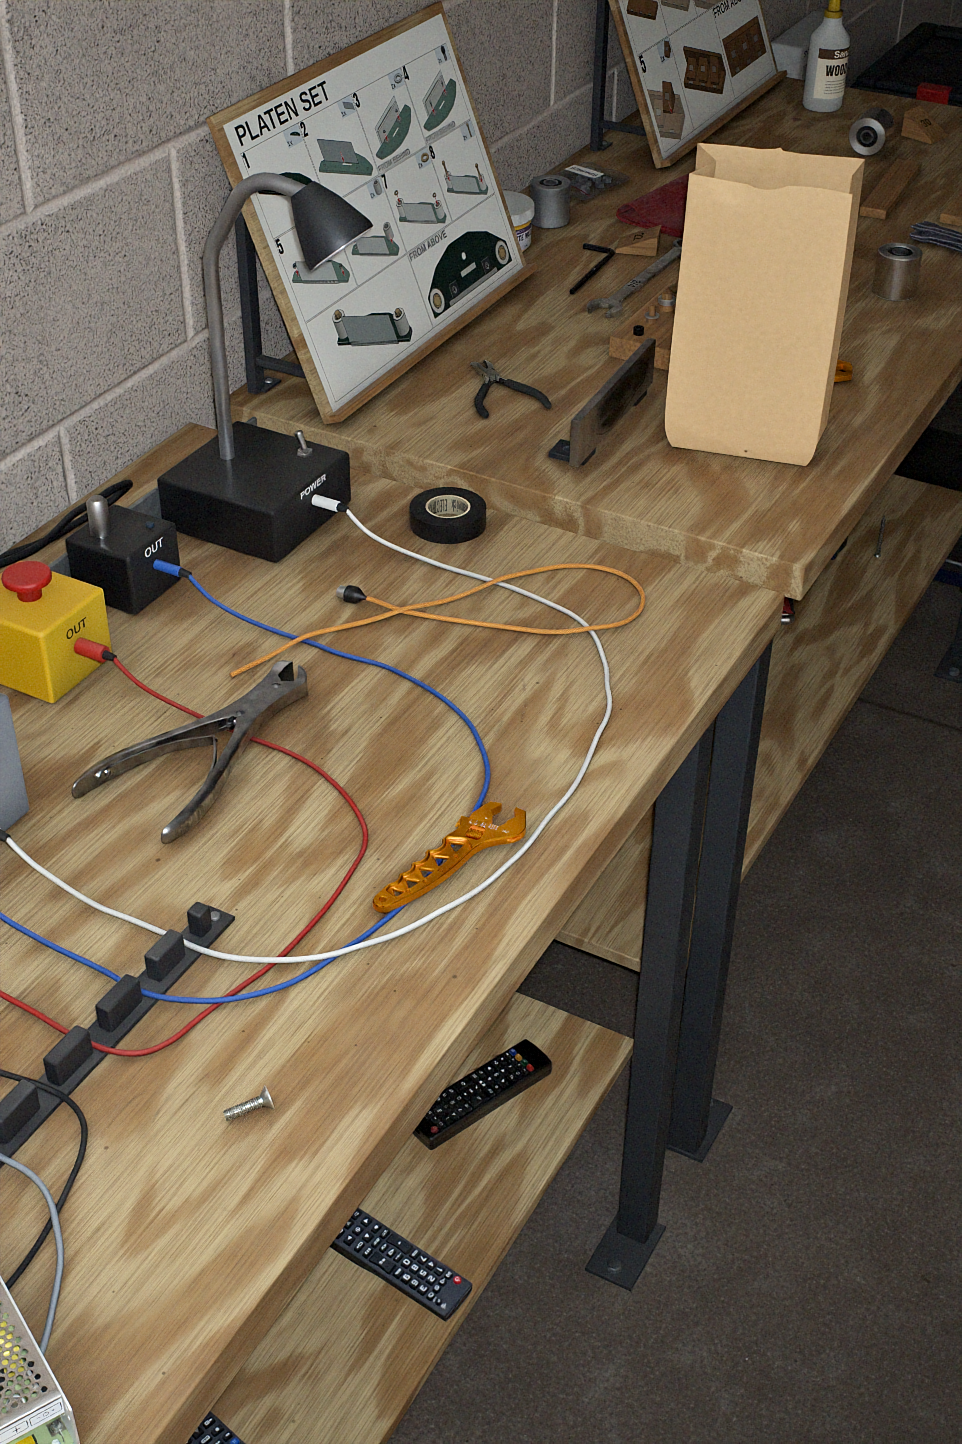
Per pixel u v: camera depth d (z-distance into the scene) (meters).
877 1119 2.261
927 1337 2.013
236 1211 1.055
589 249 2.188
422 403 1.866
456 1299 1.682
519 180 2.356
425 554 1.632
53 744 1.406
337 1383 1.629
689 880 1.760
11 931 1.239
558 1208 2.148
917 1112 2.270
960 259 2.177
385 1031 1.169
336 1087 1.131
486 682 1.476
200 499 1.617
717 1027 2.090
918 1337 2.013
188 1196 1.063
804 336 1.684
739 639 1.529
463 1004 1.189
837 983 2.449
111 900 1.265
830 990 2.438
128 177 1.643
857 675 2.510
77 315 1.638
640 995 1.865
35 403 1.623
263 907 1.261
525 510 1.744
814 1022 2.391
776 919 2.548
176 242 1.737
